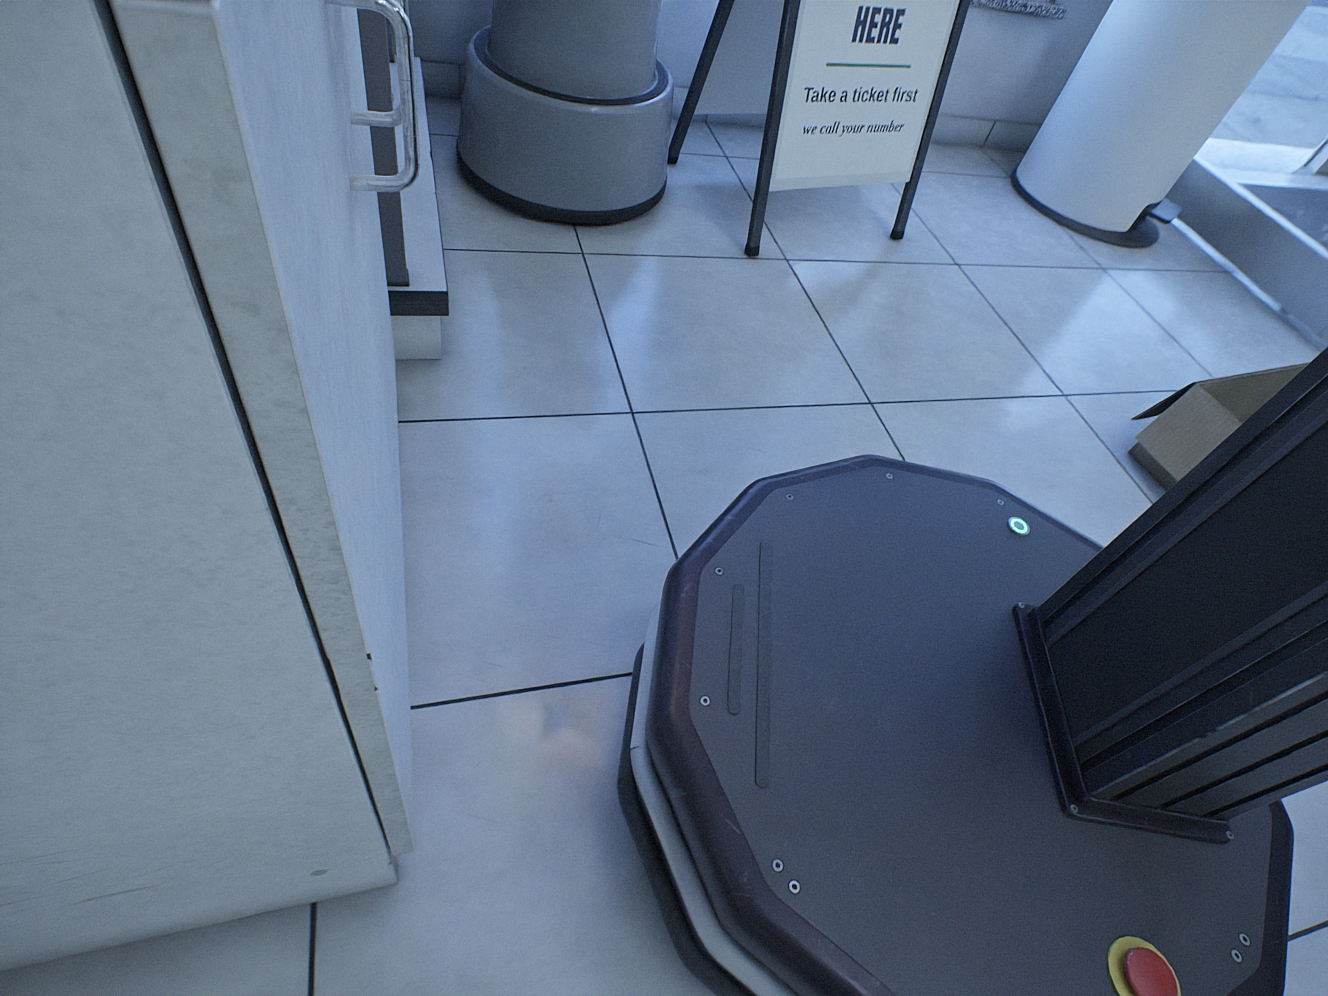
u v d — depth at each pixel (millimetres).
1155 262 1788
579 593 871
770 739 525
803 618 597
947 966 452
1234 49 1503
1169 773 488
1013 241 1708
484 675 783
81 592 253
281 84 208
